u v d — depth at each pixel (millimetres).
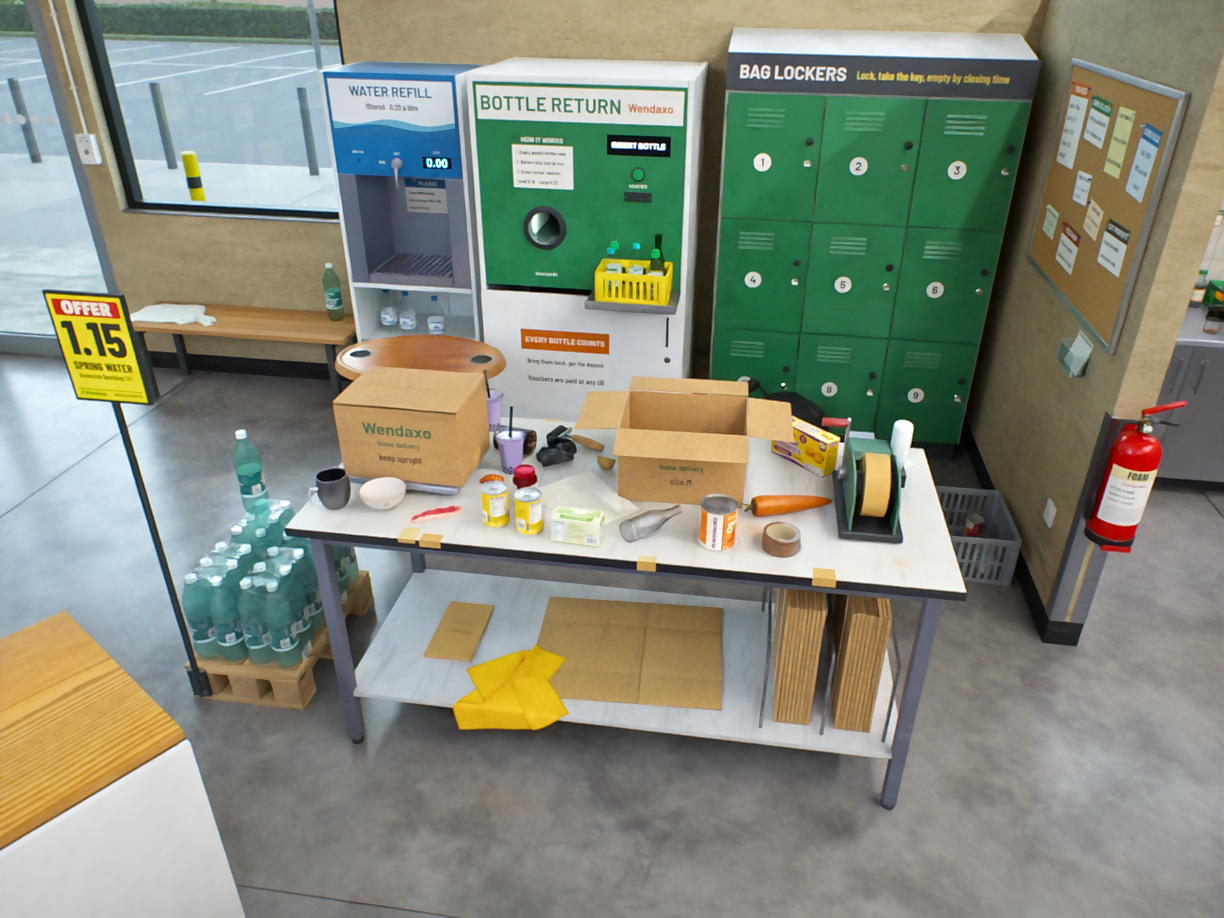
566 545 2351
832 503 2553
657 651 2924
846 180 3924
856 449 2493
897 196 3925
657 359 4082
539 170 3765
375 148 4103
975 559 3592
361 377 2609
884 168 3877
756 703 2734
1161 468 4222
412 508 2500
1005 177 3825
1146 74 2811
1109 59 3127
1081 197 3247
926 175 3867
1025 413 3741
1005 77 3643
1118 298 2852
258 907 2356
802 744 2592
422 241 4667
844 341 4278
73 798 1723
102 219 5026
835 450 2665
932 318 4164
